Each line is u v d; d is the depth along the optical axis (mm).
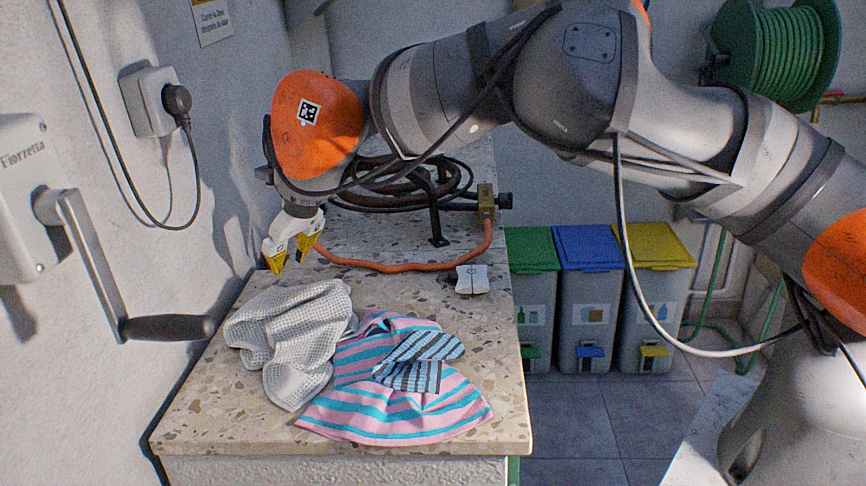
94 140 679
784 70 1507
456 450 720
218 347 909
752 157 563
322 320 902
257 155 1195
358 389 765
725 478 827
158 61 823
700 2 1720
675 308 1858
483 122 683
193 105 924
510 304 963
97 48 689
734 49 1569
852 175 564
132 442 737
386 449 726
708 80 1636
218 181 1007
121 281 723
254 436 737
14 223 465
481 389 787
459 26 1791
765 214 590
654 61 1810
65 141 630
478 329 907
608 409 1870
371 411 737
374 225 1264
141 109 741
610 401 1900
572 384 1982
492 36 652
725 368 2005
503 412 747
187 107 772
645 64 549
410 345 831
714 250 2124
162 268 819
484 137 1764
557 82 534
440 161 1351
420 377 774
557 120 548
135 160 760
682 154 562
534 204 2073
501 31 650
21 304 563
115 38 725
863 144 1902
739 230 625
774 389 753
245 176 1128
